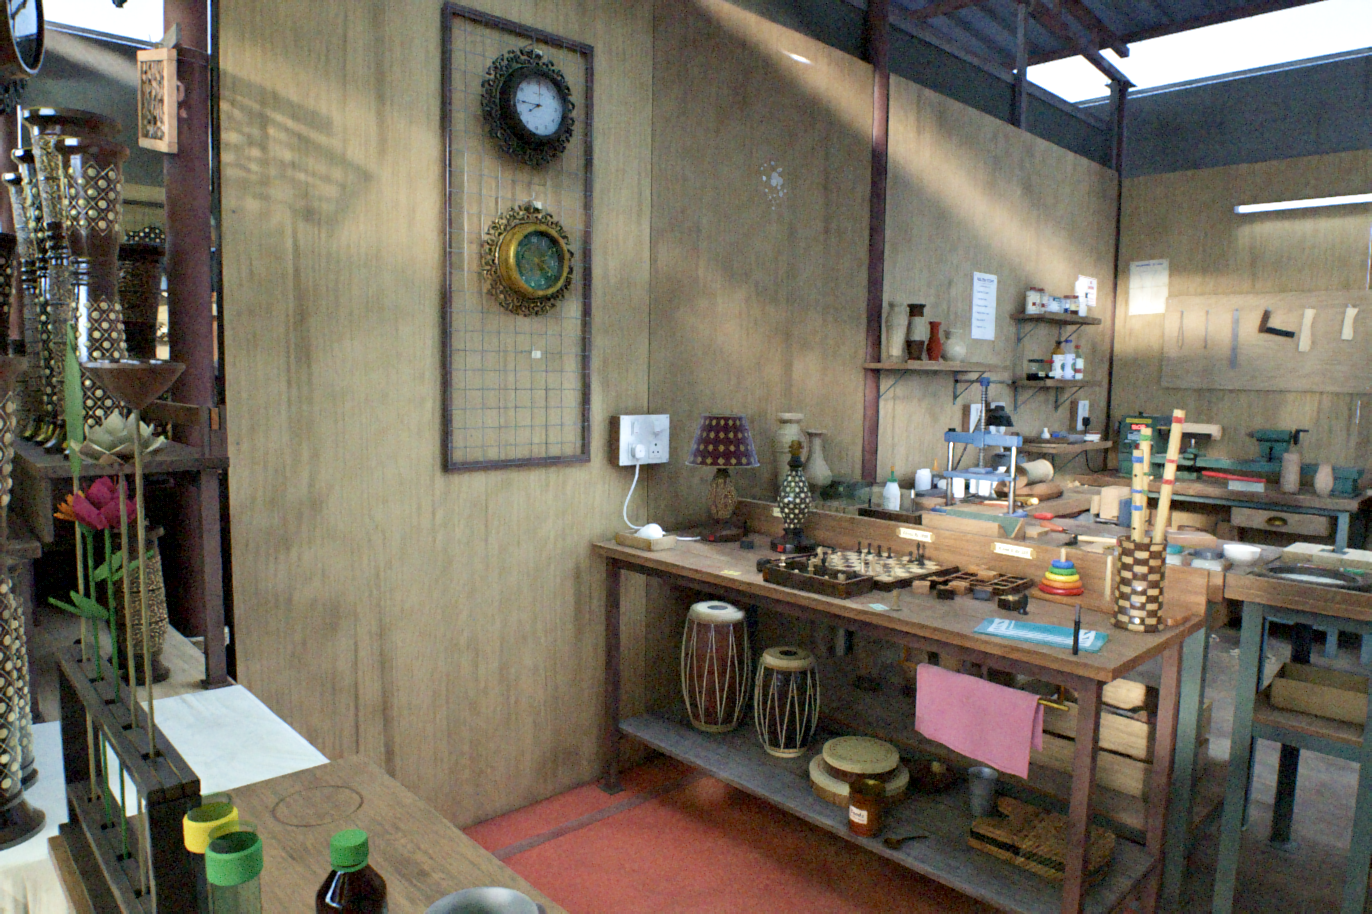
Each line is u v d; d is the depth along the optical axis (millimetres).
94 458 684
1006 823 1963
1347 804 2583
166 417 1695
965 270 3956
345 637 2154
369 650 2199
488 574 2416
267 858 914
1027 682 2572
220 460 1484
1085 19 4645
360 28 2051
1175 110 4797
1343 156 4222
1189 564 2149
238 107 1887
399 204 2156
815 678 2471
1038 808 2033
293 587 2058
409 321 2201
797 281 3183
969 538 2285
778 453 2983
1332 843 2359
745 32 2906
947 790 2266
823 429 3354
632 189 2642
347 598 2150
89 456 681
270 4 1911
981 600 2012
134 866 784
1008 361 4292
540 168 2419
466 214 2281
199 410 1477
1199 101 4703
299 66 1966
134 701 725
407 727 2286
